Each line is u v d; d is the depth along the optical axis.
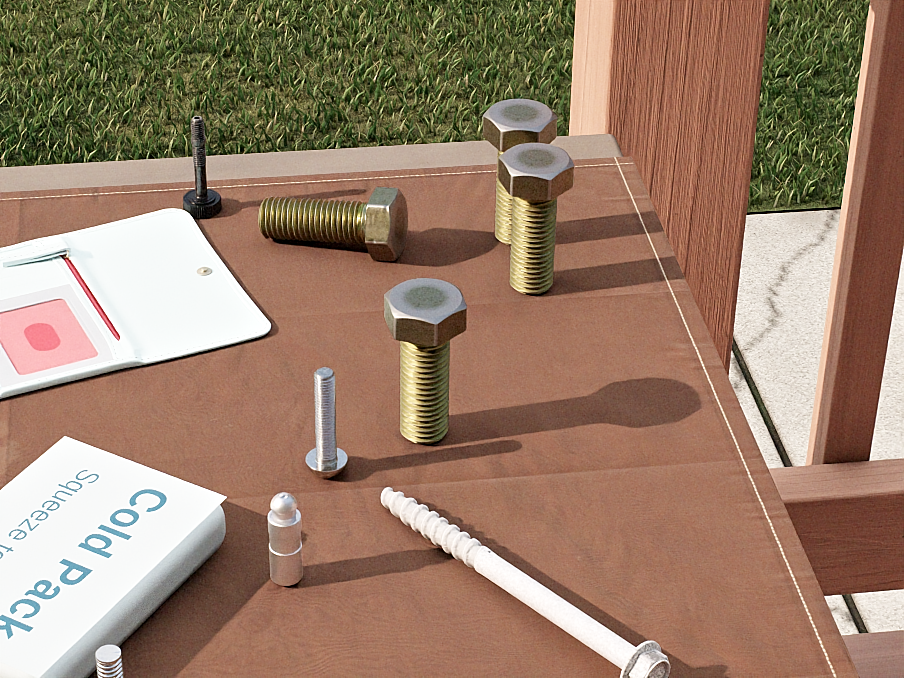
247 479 0.791
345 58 3.228
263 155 1.000
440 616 0.729
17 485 0.749
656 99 1.147
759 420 2.462
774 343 2.597
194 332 0.869
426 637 0.720
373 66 3.179
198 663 0.707
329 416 0.776
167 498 0.744
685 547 0.762
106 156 2.953
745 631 0.725
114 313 0.876
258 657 0.710
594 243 0.937
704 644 0.720
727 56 1.139
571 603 0.736
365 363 0.856
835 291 1.375
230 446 0.808
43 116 3.013
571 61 3.233
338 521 0.771
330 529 0.767
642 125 1.155
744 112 1.160
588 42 1.174
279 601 0.734
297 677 0.703
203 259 0.916
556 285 0.907
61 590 0.703
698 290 1.223
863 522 1.412
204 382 0.843
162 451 0.805
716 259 1.213
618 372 0.854
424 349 0.783
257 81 3.139
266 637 0.719
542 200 0.873
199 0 3.392
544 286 0.899
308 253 0.926
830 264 2.752
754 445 0.814
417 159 0.999
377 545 0.760
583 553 0.759
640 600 0.738
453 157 1.001
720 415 0.830
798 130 3.039
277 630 0.722
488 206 0.962
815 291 2.697
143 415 0.824
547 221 0.880
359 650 0.714
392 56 3.237
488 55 3.245
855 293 1.352
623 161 0.999
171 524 0.732
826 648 0.719
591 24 1.162
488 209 0.960
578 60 1.206
